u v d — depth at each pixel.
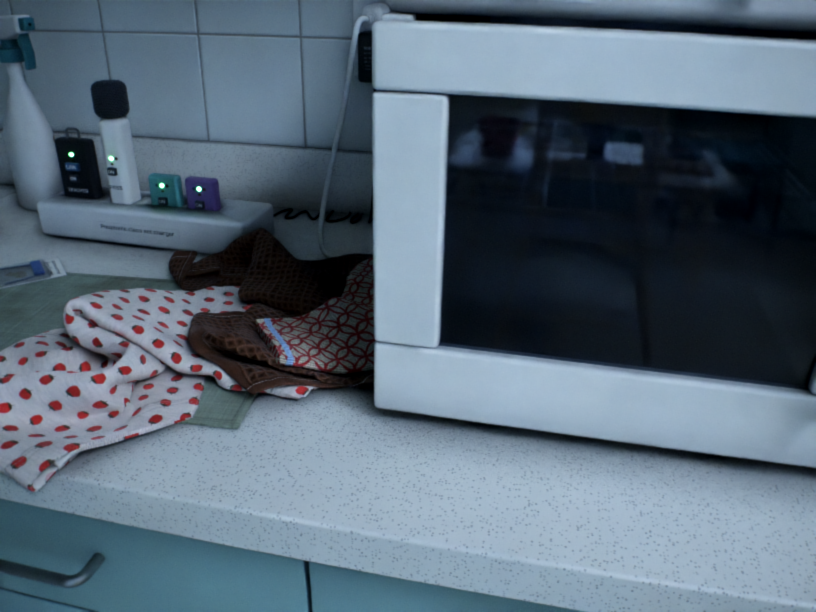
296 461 0.517
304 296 0.688
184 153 1.024
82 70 1.012
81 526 0.564
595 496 0.488
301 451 0.528
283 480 0.498
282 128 0.985
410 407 0.546
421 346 0.521
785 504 0.482
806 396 0.472
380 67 0.437
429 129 0.448
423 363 0.526
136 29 0.967
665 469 0.515
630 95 0.413
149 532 0.548
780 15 0.398
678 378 0.489
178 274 0.768
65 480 0.498
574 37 0.405
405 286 0.501
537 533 0.456
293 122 0.978
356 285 0.748
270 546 0.480
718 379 0.488
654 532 0.458
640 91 0.410
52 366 0.581
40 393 0.534
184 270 0.766
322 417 0.567
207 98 0.990
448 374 0.525
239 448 0.530
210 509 0.477
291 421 0.562
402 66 0.434
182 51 0.967
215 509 0.476
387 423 0.562
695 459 0.526
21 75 0.938
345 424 0.559
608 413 0.510
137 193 0.897
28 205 1.000
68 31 0.990
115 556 0.571
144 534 0.550
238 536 0.483
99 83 0.822
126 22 0.966
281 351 0.590
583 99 0.420
